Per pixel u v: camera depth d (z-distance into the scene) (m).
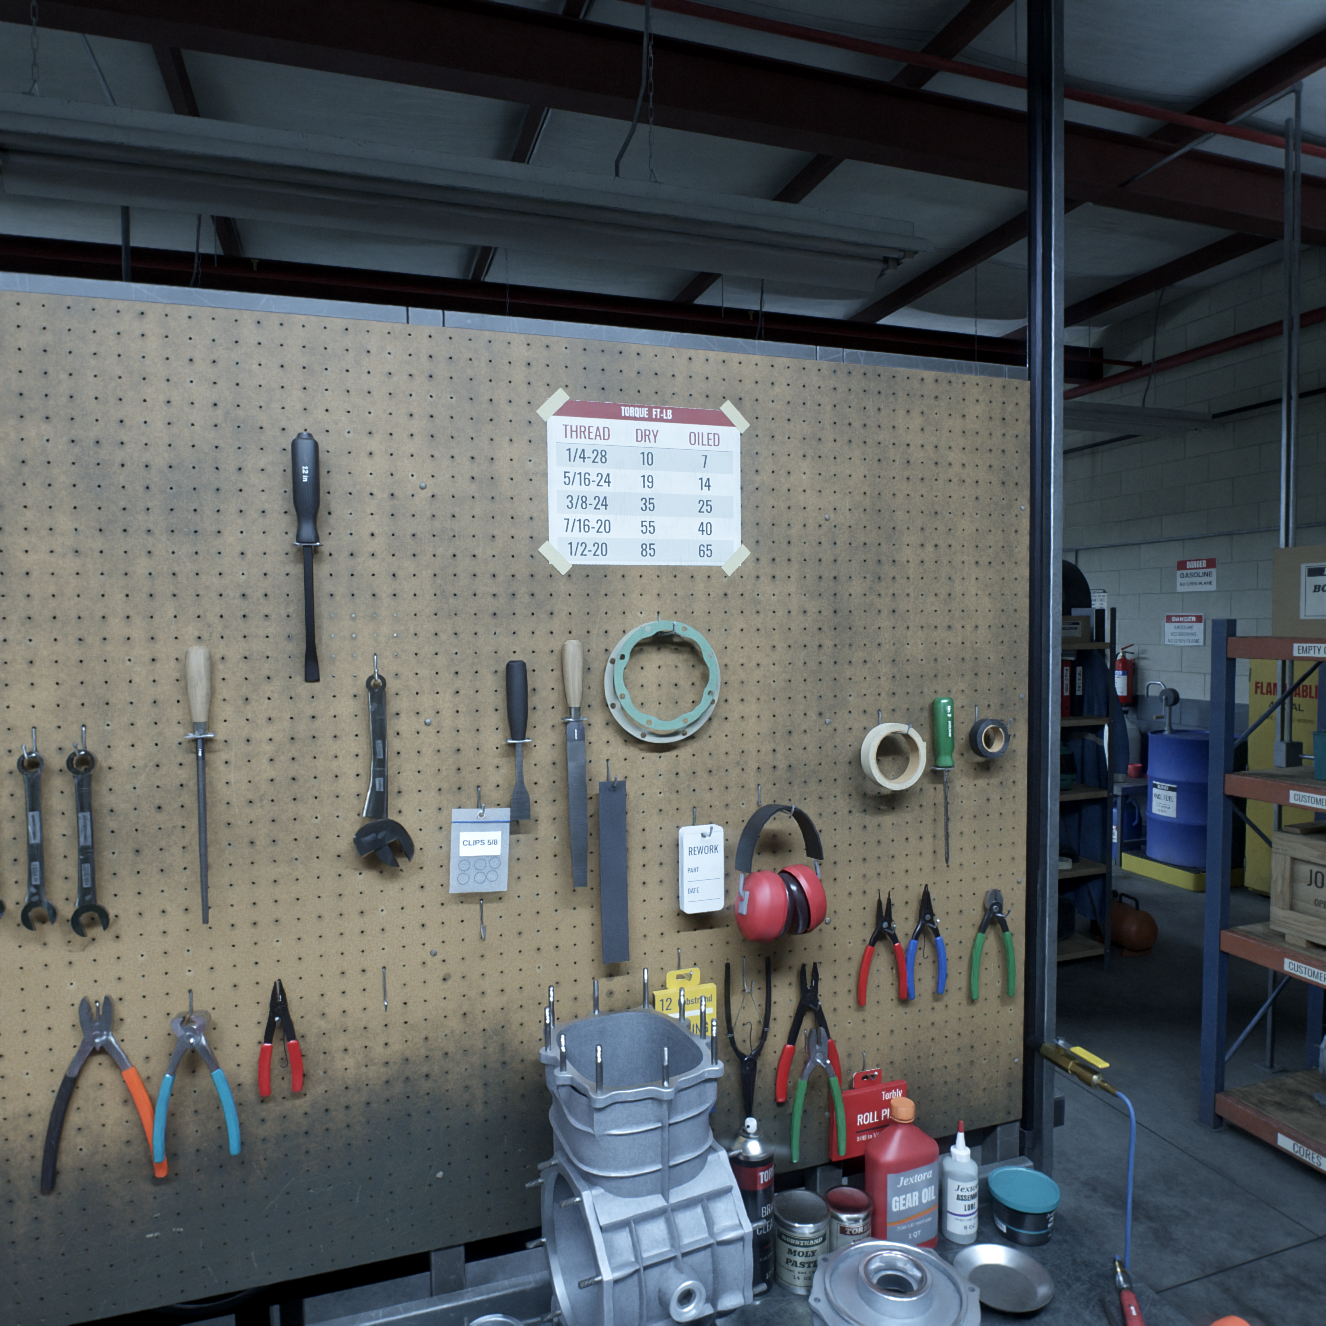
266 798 1.116
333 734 1.138
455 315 1.169
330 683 1.134
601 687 1.245
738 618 1.305
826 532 1.344
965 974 1.458
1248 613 6.368
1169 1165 3.013
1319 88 4.019
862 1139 1.389
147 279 5.415
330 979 1.149
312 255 5.795
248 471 1.094
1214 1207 2.790
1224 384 6.492
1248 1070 3.637
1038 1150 1.567
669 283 6.444
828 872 1.370
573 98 3.424
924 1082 1.442
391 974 1.173
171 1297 1.104
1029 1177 1.414
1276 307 6.101
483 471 1.182
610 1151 1.012
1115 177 4.264
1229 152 4.580
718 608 1.295
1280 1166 2.991
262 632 1.106
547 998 1.240
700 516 1.279
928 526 1.400
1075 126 4.110
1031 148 1.480
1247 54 3.810
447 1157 1.206
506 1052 1.225
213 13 3.037
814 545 1.339
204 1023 1.069
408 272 6.113
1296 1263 2.534
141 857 1.075
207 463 1.079
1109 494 7.526
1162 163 4.021
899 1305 1.128
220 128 2.127
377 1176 1.178
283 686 1.117
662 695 1.274
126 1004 1.076
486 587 1.190
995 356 7.351
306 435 1.080
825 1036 1.329
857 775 1.379
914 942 1.400
